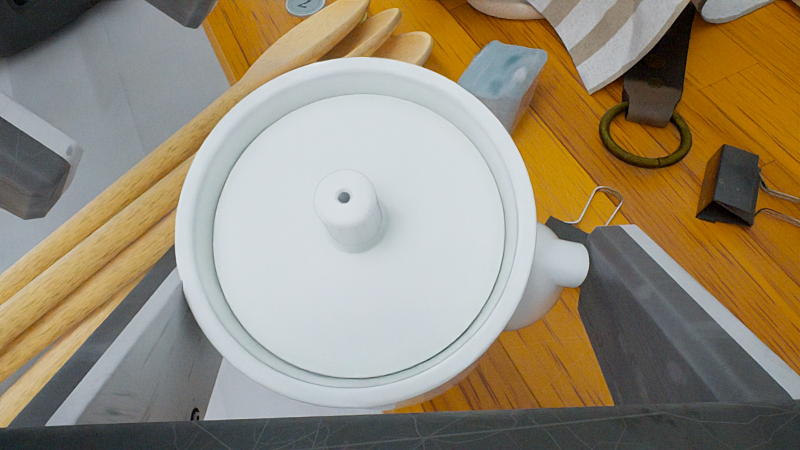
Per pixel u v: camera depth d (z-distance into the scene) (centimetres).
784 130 27.7
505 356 22.9
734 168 24.9
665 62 29.2
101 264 22.9
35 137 8.0
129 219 23.3
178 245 9.3
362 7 29.4
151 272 9.4
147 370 7.7
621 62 28.9
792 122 28.0
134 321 7.9
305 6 34.9
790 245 24.5
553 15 31.5
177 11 11.4
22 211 8.9
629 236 10.1
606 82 29.3
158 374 8.1
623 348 9.0
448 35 33.0
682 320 7.5
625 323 8.9
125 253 23.5
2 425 21.6
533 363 22.7
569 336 23.1
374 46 27.4
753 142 27.5
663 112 27.5
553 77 30.7
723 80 29.7
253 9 35.5
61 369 6.9
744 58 30.4
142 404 7.6
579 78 30.5
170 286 8.9
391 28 28.0
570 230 24.0
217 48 33.7
